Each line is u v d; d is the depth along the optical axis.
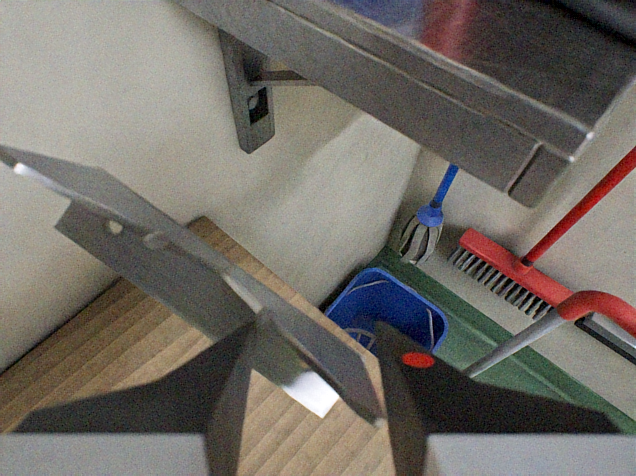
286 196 0.524
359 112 0.546
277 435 0.291
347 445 0.289
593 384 1.049
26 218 0.254
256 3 0.180
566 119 0.123
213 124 0.336
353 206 0.777
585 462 0.065
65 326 0.329
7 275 0.268
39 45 0.203
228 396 0.091
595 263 0.800
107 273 0.344
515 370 1.192
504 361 1.205
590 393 1.077
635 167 0.576
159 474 0.063
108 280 0.350
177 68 0.276
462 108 0.144
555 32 0.147
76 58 0.221
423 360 0.101
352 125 0.553
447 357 1.207
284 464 0.281
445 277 1.185
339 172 0.618
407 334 1.177
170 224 0.155
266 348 0.167
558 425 0.075
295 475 0.278
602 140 0.639
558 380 1.137
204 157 0.352
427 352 0.106
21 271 0.275
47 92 0.219
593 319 0.813
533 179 0.143
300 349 0.124
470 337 1.241
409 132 0.168
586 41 0.145
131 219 0.127
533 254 0.807
